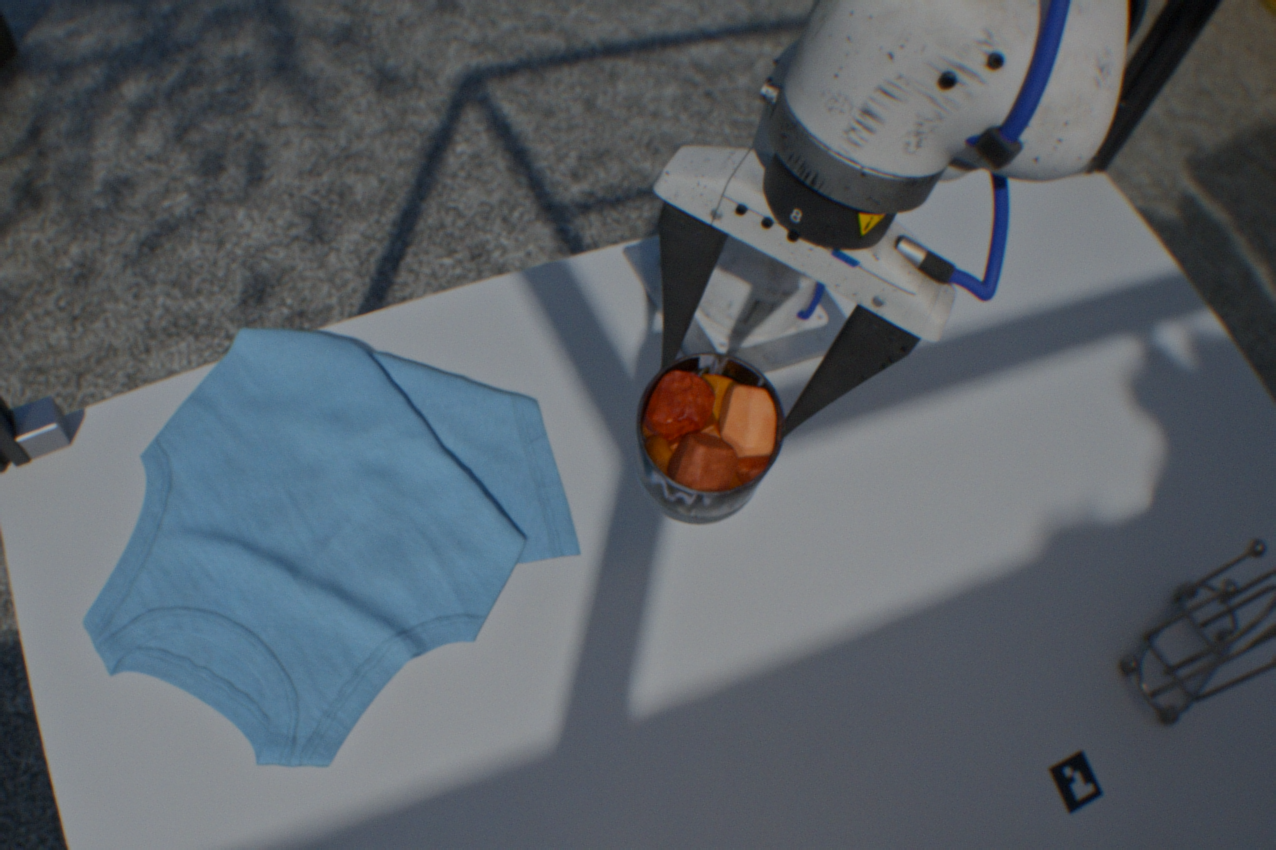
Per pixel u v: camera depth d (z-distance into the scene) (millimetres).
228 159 2085
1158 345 851
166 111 2157
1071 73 254
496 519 741
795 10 2370
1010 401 814
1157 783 679
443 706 702
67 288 1940
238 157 2087
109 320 1905
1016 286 870
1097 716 701
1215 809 669
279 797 675
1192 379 837
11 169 2092
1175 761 686
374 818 671
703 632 725
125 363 1863
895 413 804
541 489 766
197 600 728
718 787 680
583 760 687
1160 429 810
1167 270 895
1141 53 789
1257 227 2154
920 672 714
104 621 720
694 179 389
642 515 761
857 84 289
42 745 1570
